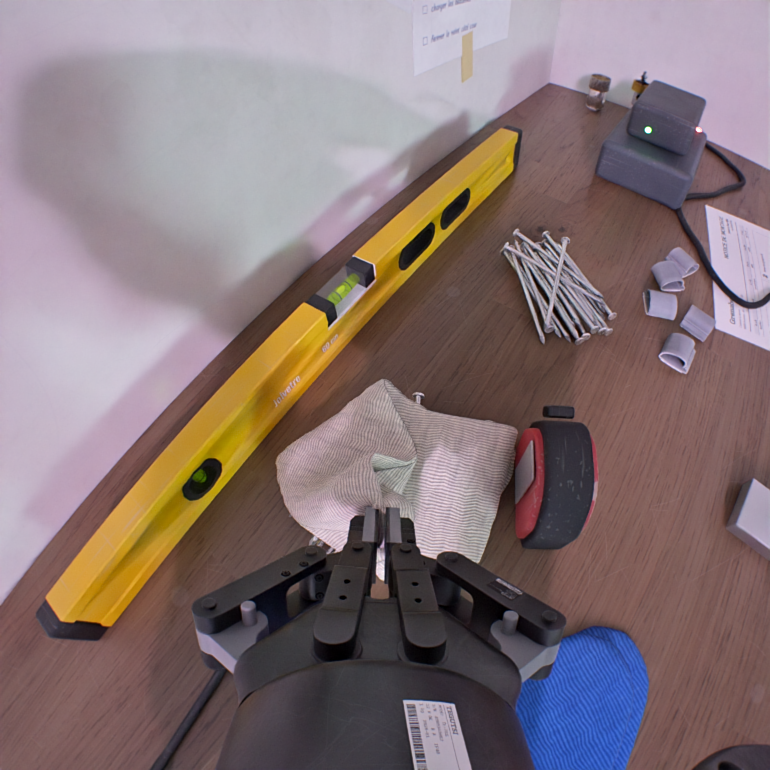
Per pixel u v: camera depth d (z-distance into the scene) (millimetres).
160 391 307
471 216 411
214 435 247
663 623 220
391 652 114
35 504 242
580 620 227
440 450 255
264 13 206
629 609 227
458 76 408
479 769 59
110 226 209
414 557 165
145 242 235
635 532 251
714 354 316
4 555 229
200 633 120
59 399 231
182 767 188
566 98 568
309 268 382
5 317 178
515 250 355
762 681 191
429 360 325
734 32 382
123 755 189
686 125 352
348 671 77
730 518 246
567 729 191
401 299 357
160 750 193
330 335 310
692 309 322
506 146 402
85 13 132
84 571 203
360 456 263
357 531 192
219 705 209
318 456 267
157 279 257
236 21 196
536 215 410
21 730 189
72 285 206
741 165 479
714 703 190
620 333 330
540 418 296
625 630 221
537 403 302
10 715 193
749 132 469
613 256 377
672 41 445
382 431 266
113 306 238
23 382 203
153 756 190
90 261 209
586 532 254
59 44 132
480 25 381
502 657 113
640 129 388
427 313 348
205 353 330
